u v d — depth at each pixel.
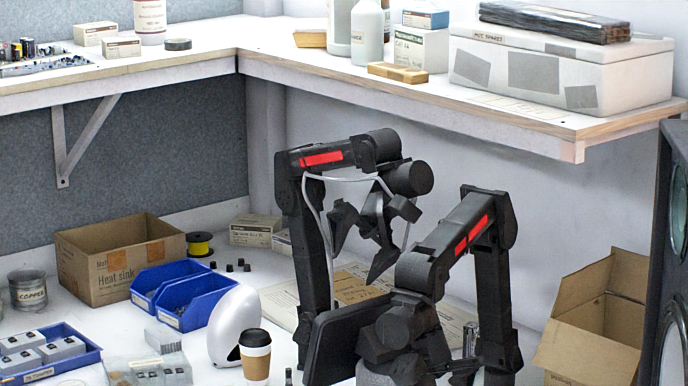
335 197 2.984
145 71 2.462
